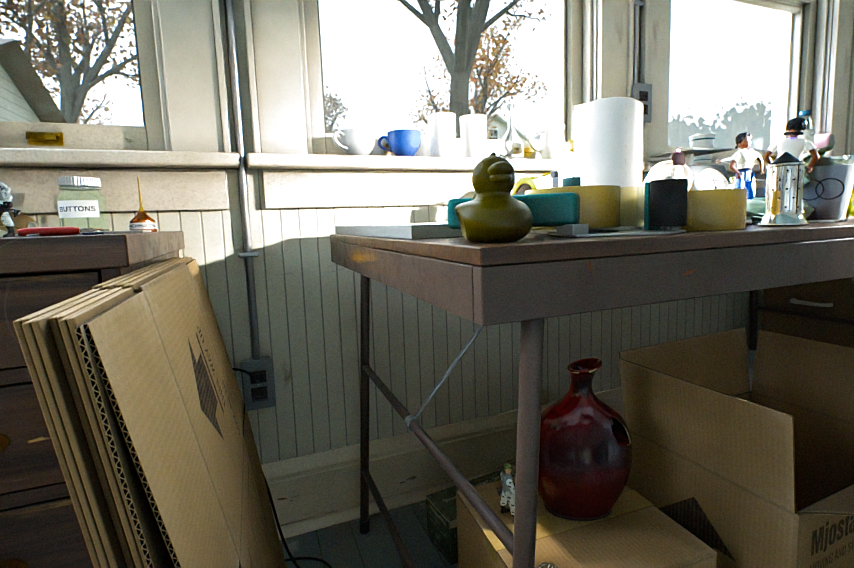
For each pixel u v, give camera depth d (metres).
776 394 1.044
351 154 1.073
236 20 0.986
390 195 1.132
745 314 1.701
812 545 0.669
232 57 0.971
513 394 1.344
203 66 0.954
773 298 1.543
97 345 0.286
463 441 1.272
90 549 0.304
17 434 0.494
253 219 1.035
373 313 1.161
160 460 0.337
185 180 0.962
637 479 0.914
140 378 0.347
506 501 0.770
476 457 1.293
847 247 0.548
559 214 0.476
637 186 0.590
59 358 0.288
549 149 1.252
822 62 1.759
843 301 1.360
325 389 1.133
